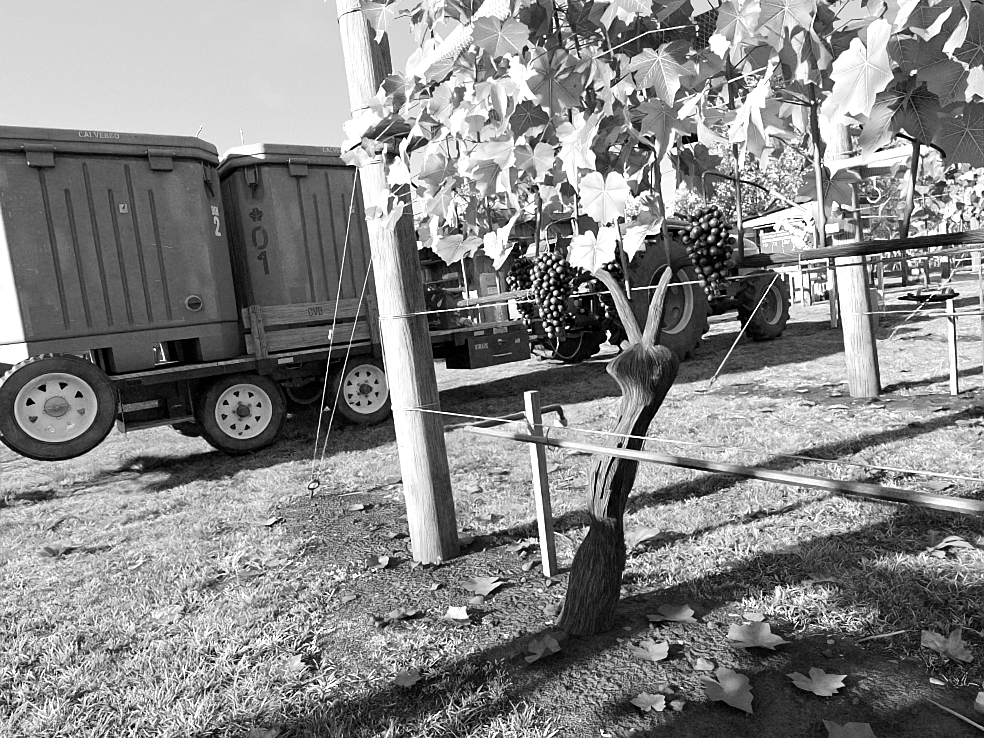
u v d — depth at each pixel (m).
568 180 1.185
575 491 2.433
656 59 0.919
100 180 3.366
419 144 1.799
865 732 0.978
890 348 5.293
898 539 1.618
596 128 1.054
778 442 2.753
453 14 1.678
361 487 2.812
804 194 0.979
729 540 1.789
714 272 0.941
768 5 0.783
